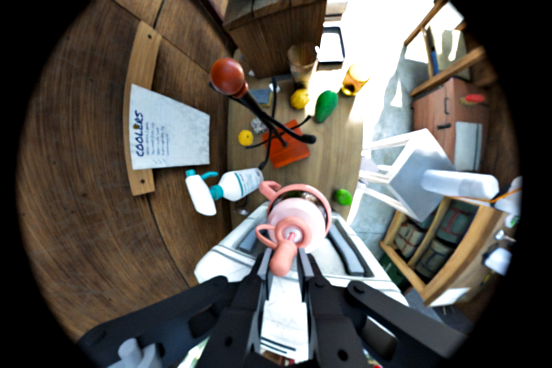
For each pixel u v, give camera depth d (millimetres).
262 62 254
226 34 252
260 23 129
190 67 209
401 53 415
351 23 163
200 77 254
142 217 169
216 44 253
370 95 696
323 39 220
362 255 131
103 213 95
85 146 64
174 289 216
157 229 203
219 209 464
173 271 228
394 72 521
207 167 375
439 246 315
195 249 324
